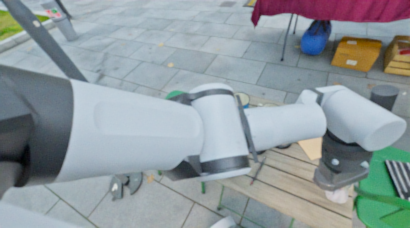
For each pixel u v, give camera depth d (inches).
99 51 111.24
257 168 26.80
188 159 8.83
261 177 25.88
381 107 12.83
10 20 159.80
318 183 17.41
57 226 2.39
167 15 134.27
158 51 101.16
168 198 48.86
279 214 42.99
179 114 8.68
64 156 5.21
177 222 44.82
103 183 54.20
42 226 2.26
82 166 5.70
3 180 4.69
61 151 5.11
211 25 113.35
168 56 96.24
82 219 48.36
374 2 51.17
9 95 3.92
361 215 26.18
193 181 50.96
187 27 116.17
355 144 13.51
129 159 6.73
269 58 83.17
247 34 100.06
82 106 5.58
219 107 10.02
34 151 4.71
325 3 56.34
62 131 5.07
